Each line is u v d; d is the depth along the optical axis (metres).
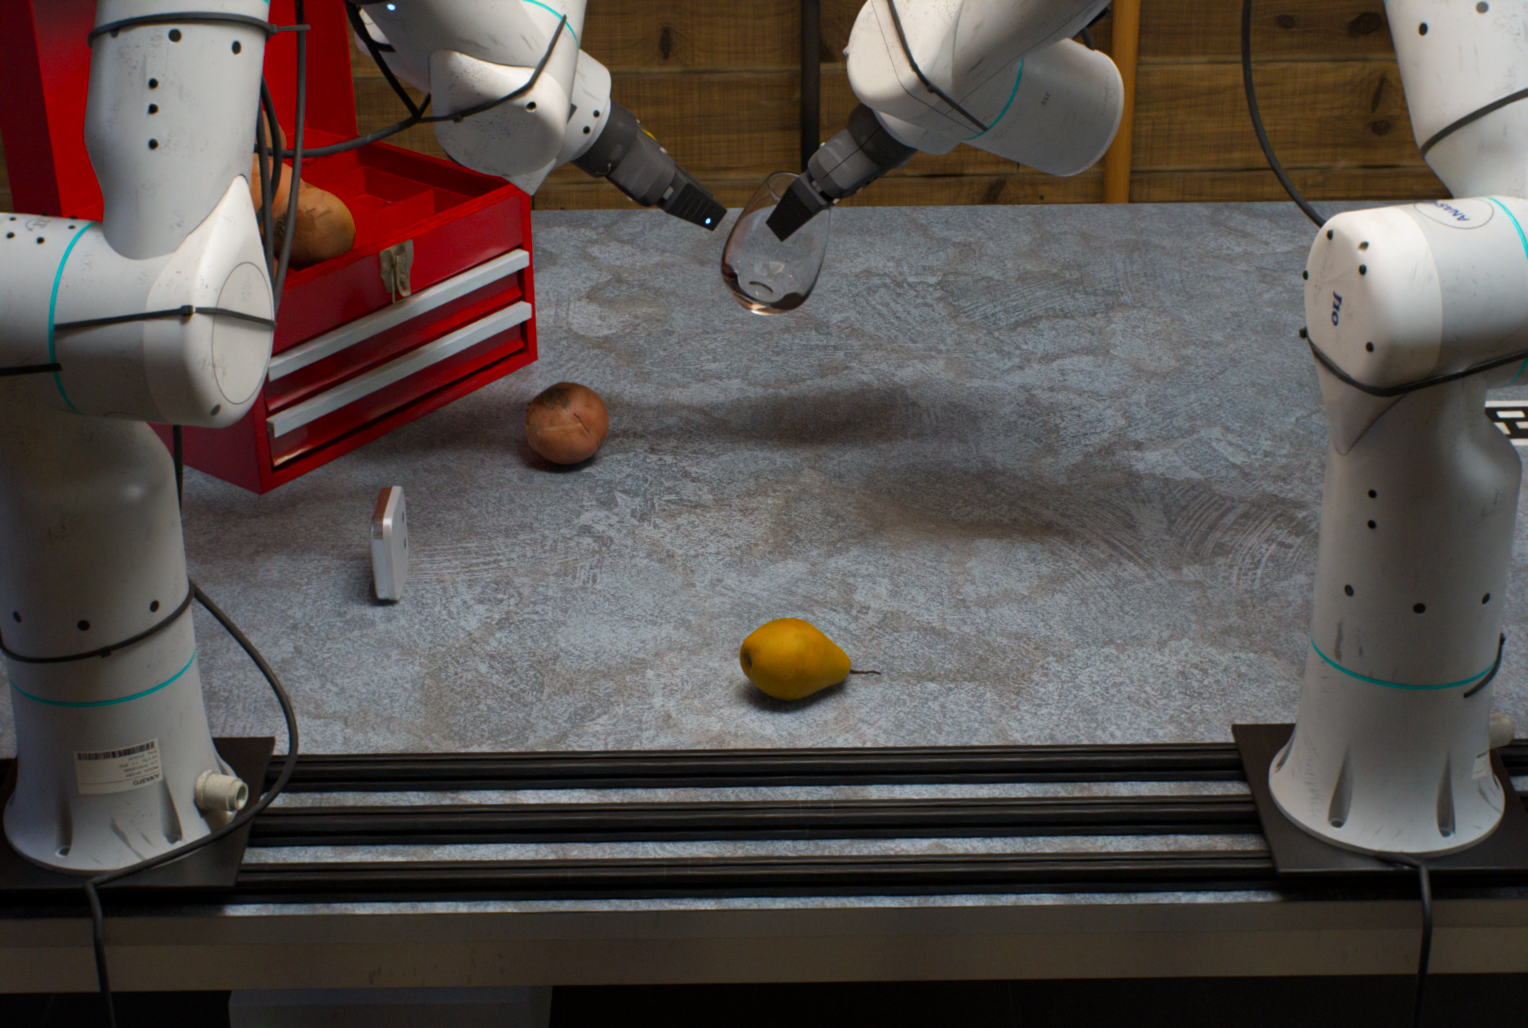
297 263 2.311
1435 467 1.653
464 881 1.767
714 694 2.008
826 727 1.965
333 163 2.587
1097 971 1.804
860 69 1.955
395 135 3.265
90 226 1.630
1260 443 2.386
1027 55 1.963
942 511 2.273
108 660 1.708
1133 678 2.024
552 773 1.888
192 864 1.769
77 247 1.610
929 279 2.735
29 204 2.368
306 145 2.600
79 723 1.725
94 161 1.620
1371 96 3.289
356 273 2.327
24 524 1.663
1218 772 1.894
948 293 2.701
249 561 2.202
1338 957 1.801
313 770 1.884
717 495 2.303
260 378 1.667
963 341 2.593
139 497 1.679
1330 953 1.799
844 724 1.969
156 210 1.597
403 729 1.967
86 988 1.800
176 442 1.765
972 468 2.346
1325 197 3.345
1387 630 1.713
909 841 1.833
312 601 2.141
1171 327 2.620
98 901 1.716
